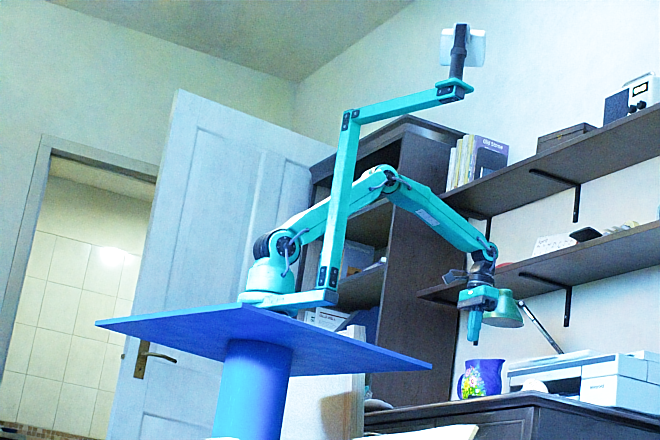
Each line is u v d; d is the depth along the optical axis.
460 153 4.220
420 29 5.207
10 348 8.161
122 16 5.906
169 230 4.661
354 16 5.559
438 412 2.947
